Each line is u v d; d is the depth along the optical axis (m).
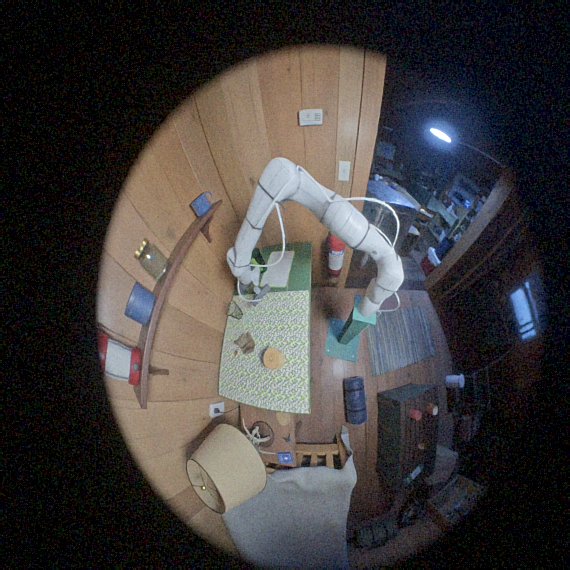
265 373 0.514
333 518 0.246
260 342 0.571
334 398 1.103
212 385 0.442
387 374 1.172
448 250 1.151
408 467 0.433
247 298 0.668
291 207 0.687
